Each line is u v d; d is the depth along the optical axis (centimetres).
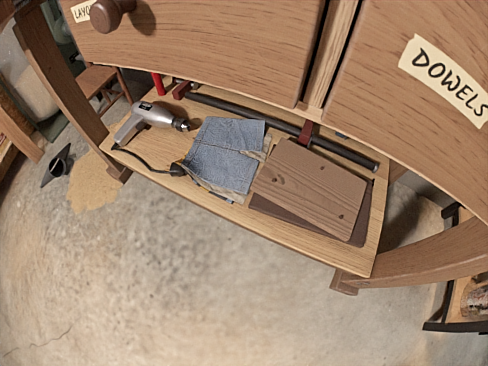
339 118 12.4
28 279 53.5
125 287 59.6
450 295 44.7
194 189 51.0
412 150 10.9
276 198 46.2
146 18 11.1
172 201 74.7
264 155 55.4
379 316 55.3
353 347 50.8
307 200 46.1
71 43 79.4
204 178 51.2
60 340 44.3
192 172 50.3
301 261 65.9
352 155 52.5
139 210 72.6
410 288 58.8
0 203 68.4
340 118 12.4
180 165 49.9
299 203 45.7
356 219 46.1
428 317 51.5
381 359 46.6
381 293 59.3
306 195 46.6
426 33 5.1
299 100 15.0
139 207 73.1
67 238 65.3
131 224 70.1
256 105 64.4
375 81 9.0
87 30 13.5
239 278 63.3
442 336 44.9
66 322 49.1
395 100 9.1
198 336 54.0
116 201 73.8
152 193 75.9
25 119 83.7
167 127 58.0
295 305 59.2
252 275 63.8
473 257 14.5
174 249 66.9
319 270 64.4
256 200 48.0
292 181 48.1
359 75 9.2
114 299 57.1
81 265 61.2
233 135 57.8
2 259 53.7
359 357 48.6
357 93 10.2
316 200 46.1
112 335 50.6
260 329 55.7
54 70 30.8
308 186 47.6
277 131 59.7
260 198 48.3
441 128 8.3
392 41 6.6
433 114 8.1
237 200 49.6
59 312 50.4
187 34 11.6
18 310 44.0
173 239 68.4
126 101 99.8
